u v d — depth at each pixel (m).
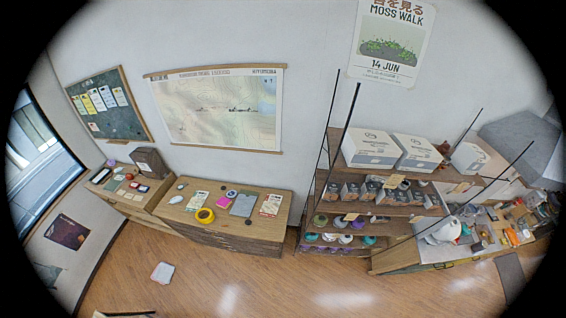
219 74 0.636
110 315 0.467
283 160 1.013
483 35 0.272
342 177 0.916
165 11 0.388
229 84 0.672
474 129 0.613
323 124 0.786
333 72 0.585
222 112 0.794
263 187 1.234
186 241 1.578
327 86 0.637
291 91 0.677
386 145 0.483
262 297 1.187
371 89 0.611
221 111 0.790
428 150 0.482
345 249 1.385
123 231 1.519
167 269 1.260
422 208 0.739
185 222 0.950
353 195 0.741
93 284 0.881
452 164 0.567
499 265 1.068
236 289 1.230
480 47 0.317
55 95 0.613
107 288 0.913
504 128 0.473
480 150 0.467
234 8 0.407
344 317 1.016
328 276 1.370
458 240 0.772
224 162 1.099
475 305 0.779
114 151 1.207
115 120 0.884
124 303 0.854
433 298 1.017
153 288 1.081
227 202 1.061
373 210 0.739
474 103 0.514
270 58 0.570
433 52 0.418
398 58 0.481
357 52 0.501
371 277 1.331
